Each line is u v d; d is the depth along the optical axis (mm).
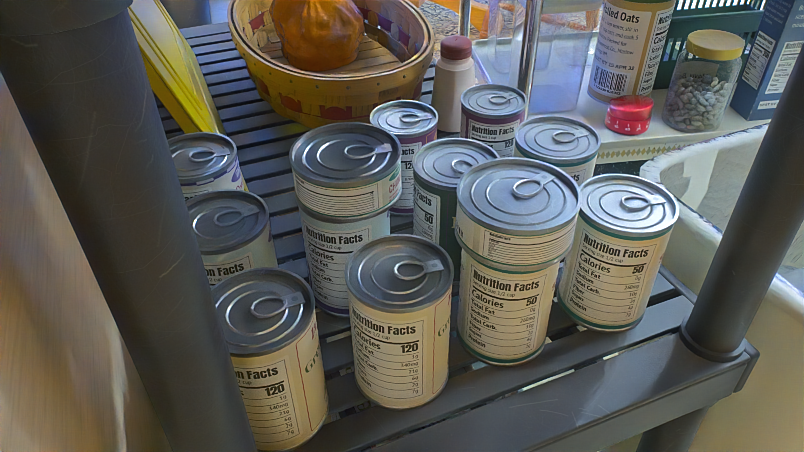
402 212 658
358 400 486
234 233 474
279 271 437
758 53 948
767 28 925
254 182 714
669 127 978
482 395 487
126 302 252
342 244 497
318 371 439
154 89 571
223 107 858
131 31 207
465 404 481
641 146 938
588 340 528
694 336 515
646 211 488
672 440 590
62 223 360
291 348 394
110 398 359
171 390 289
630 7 934
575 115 1012
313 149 496
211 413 308
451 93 764
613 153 939
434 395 483
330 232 490
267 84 798
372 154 487
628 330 536
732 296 471
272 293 425
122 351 435
